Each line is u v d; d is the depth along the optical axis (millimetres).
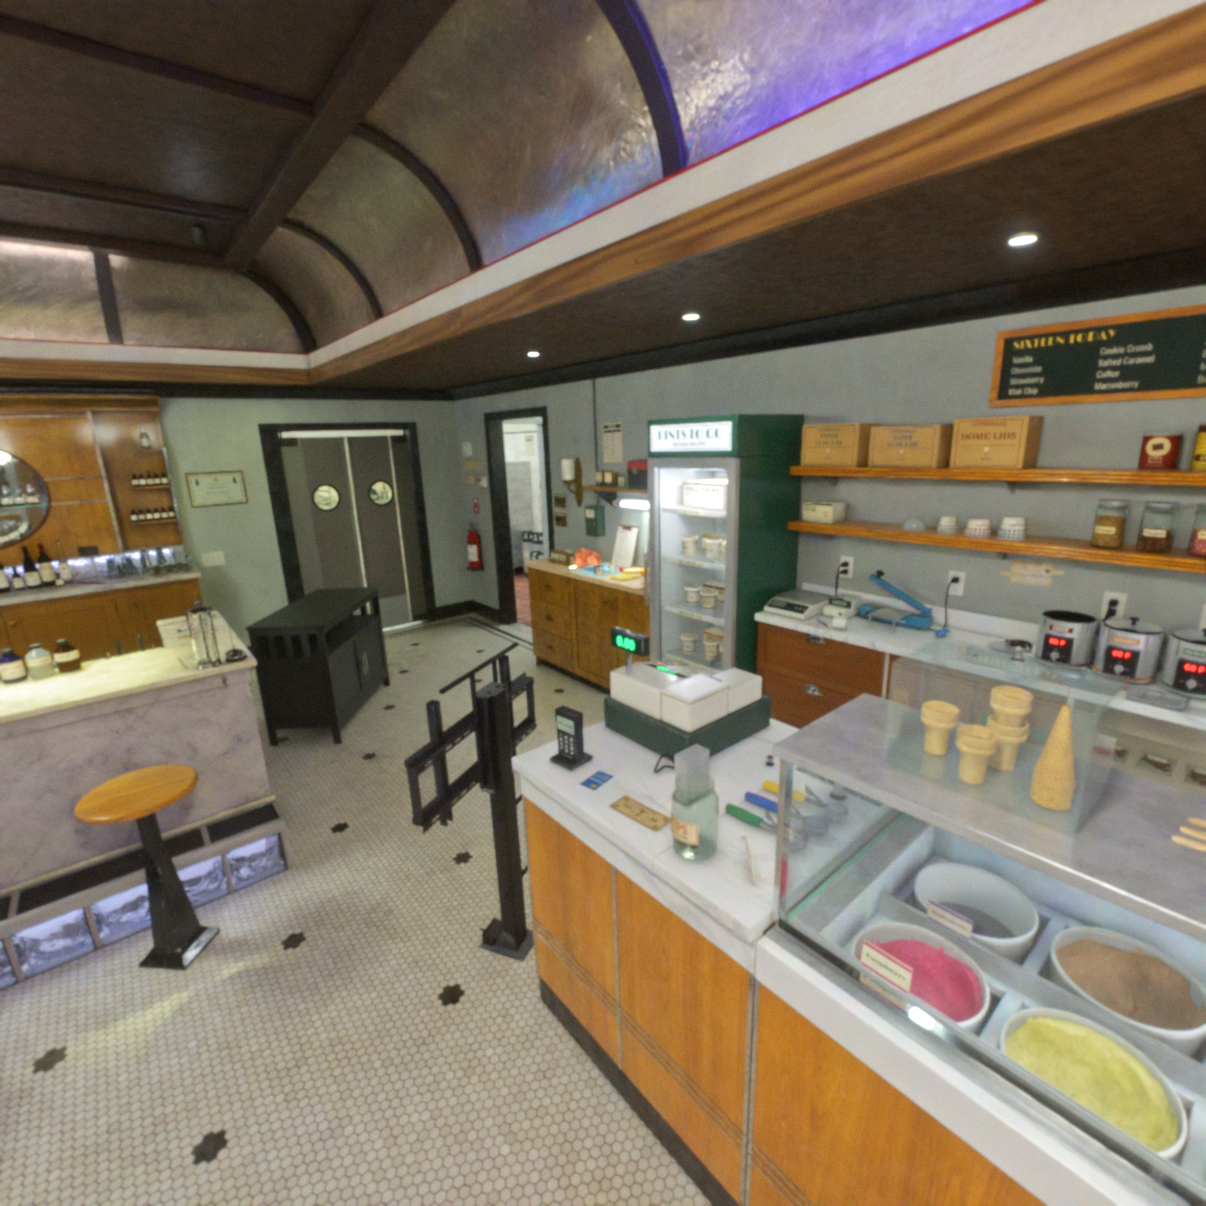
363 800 3202
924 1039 949
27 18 1771
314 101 2272
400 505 6039
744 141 1609
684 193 1795
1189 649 1971
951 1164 911
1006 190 1397
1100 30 1050
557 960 1840
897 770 960
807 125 1477
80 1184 1532
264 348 4794
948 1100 892
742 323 2972
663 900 1353
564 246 2253
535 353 3648
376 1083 1765
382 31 1811
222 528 5052
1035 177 1328
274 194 2941
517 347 3483
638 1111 1646
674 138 1821
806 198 1506
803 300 2501
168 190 2985
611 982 1610
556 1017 1945
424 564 6252
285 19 1829
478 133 2291
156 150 2587
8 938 2099
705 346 3477
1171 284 2021
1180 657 1997
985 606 2684
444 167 2547
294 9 1788
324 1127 1652
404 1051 1858
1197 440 1955
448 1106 1697
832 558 3219
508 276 2565
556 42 1830
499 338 3164
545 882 1802
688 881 1255
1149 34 1000
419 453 6011
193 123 2387
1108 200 1475
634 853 1376
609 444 4428
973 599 2717
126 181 2867
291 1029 1940
